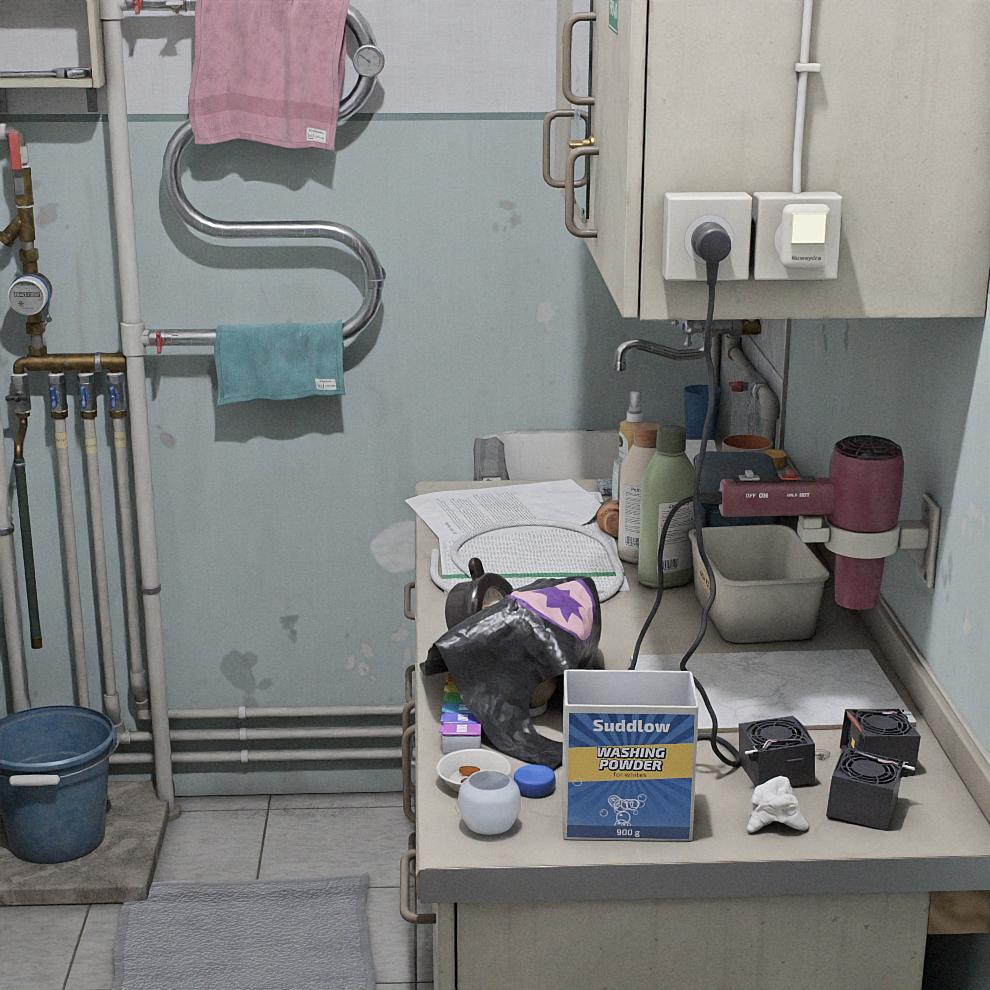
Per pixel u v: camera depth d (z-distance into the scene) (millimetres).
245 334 3147
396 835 3414
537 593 1956
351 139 3132
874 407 2213
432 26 3072
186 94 3093
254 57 2976
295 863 3314
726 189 1717
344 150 3138
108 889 3167
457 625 1924
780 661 2093
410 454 3337
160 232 3172
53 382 3187
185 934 3072
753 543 2308
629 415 2663
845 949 1727
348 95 3029
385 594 3432
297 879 3245
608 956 1717
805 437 2612
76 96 3085
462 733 1873
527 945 1709
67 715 3356
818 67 1671
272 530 3377
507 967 1716
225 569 3400
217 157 3132
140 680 3398
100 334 3231
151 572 3299
